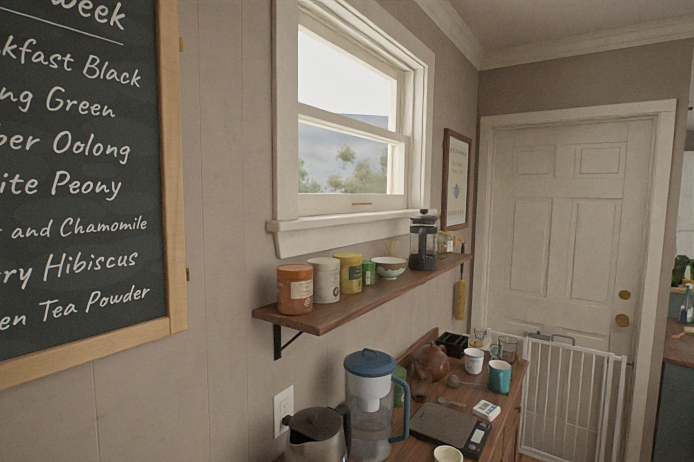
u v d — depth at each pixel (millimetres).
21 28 461
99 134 545
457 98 1933
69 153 515
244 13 764
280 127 850
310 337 1024
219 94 728
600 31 1837
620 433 2050
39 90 482
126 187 582
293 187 901
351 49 1272
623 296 1989
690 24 1670
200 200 709
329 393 1121
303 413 843
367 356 1041
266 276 868
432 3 1530
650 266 1830
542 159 2168
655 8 1606
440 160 1782
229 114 751
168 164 626
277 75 832
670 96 1748
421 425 1117
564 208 2122
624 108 1837
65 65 504
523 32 1883
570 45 1939
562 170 2113
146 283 619
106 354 563
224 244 762
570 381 2175
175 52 622
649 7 1599
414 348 1589
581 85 1944
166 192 627
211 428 765
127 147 579
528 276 2260
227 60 738
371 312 1307
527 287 2268
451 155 1875
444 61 1741
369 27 1173
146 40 592
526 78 2087
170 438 688
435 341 1810
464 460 1011
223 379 783
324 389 1097
